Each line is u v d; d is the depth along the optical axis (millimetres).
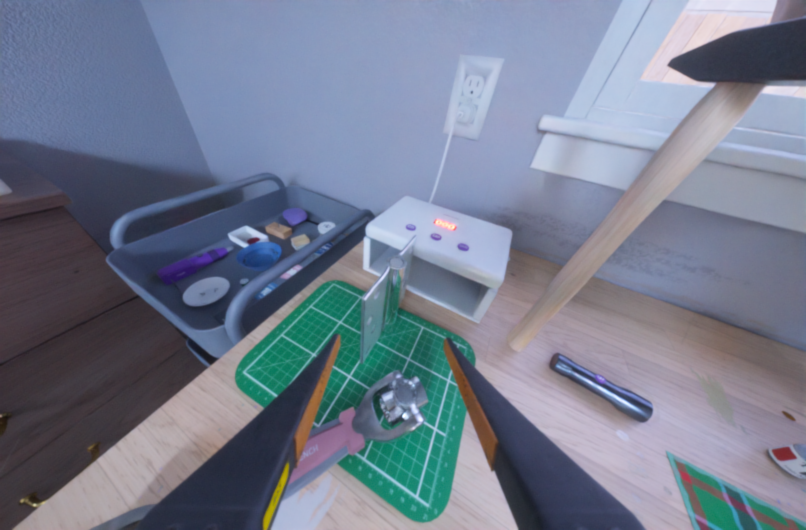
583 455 212
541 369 274
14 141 547
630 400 233
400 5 368
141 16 640
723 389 280
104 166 683
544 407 241
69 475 507
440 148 454
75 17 556
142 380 567
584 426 231
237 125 707
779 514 194
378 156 530
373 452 195
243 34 531
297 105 563
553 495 71
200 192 480
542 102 348
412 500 176
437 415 222
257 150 724
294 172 695
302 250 368
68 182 637
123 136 694
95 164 667
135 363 540
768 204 288
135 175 747
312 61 486
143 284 430
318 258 436
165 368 607
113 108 657
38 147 577
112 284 451
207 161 904
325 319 292
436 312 324
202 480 70
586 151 343
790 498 204
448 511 175
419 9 359
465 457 201
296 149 642
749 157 266
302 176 688
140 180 762
